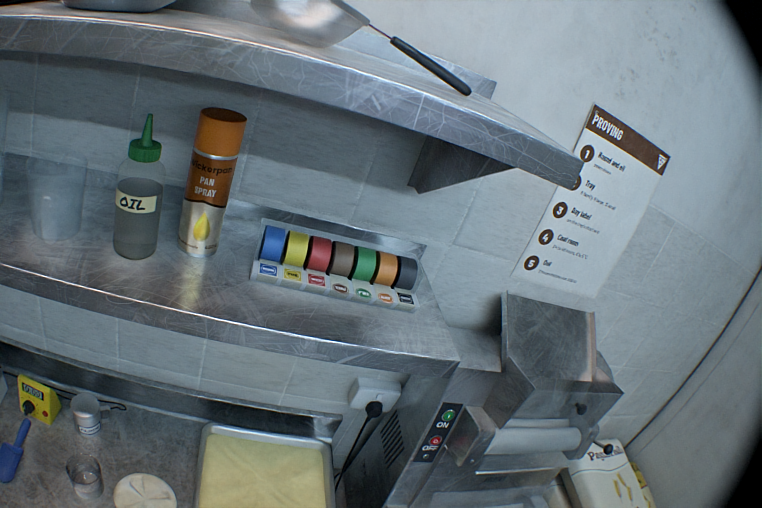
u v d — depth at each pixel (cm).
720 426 97.4
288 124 70.4
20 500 69.0
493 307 93.5
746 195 78.9
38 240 56.6
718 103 65.0
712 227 84.7
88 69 62.4
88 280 53.6
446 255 85.5
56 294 52.8
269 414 107.1
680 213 82.0
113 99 65.9
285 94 67.6
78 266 55.2
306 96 39.2
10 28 32.2
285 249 69.2
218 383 103.1
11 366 97.5
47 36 33.5
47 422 88.2
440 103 39.8
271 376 102.0
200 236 63.6
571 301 94.3
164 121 68.8
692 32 56.6
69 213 64.6
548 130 71.7
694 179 76.7
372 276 70.3
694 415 113.2
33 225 59.0
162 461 93.6
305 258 70.0
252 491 91.5
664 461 120.2
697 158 73.5
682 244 86.8
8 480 70.2
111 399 103.2
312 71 37.9
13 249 53.0
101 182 73.5
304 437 105.4
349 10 41.9
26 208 61.9
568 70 65.1
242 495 89.8
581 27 60.2
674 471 112.4
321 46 48.1
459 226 82.0
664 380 121.2
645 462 130.6
